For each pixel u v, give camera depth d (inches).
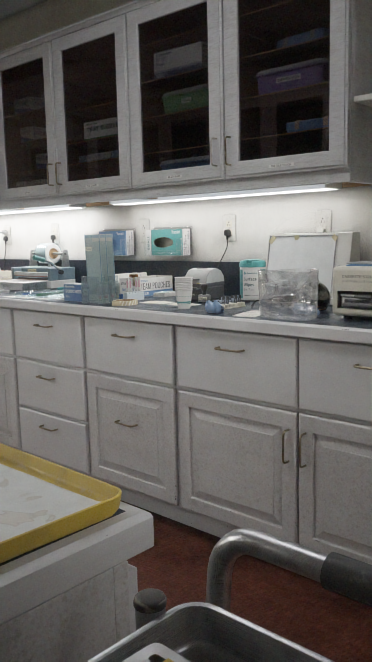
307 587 82.83
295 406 80.99
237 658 18.48
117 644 17.42
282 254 103.28
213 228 117.78
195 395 92.23
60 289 133.50
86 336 107.25
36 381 118.67
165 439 97.46
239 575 86.13
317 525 81.21
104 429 107.04
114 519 25.15
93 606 23.98
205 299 104.34
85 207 136.57
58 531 23.29
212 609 18.96
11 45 152.13
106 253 106.77
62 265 142.58
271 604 79.21
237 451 88.21
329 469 78.69
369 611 77.27
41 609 22.22
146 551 93.30
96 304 106.91
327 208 101.81
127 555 25.07
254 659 18.09
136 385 100.39
